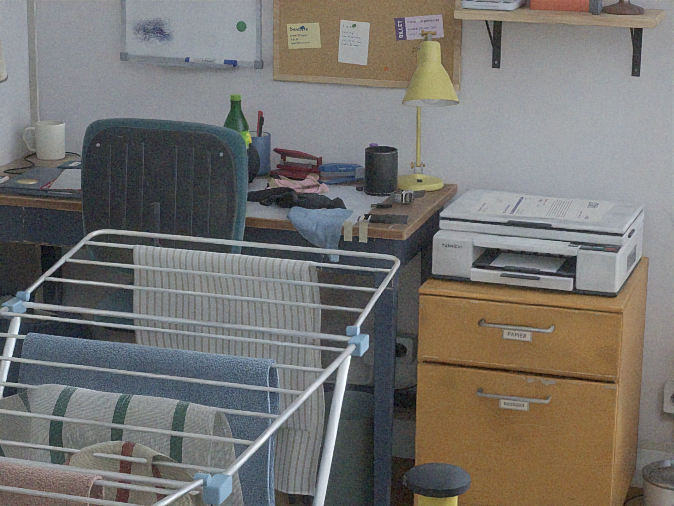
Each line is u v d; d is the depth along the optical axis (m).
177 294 2.595
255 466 2.227
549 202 3.932
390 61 4.128
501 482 3.807
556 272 3.720
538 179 4.102
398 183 4.069
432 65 3.782
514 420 3.761
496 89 4.079
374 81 4.147
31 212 3.982
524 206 3.889
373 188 3.993
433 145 4.161
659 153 3.999
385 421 3.842
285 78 4.215
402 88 4.149
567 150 4.063
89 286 4.547
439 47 3.803
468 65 4.085
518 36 4.031
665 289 4.075
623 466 3.908
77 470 1.842
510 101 4.076
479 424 3.788
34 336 2.291
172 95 4.337
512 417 3.760
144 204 3.761
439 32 4.072
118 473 1.831
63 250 4.544
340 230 3.727
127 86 4.369
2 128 4.322
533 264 3.763
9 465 1.787
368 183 4.000
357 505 3.981
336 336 2.315
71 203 3.913
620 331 3.639
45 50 4.414
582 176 4.068
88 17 4.354
